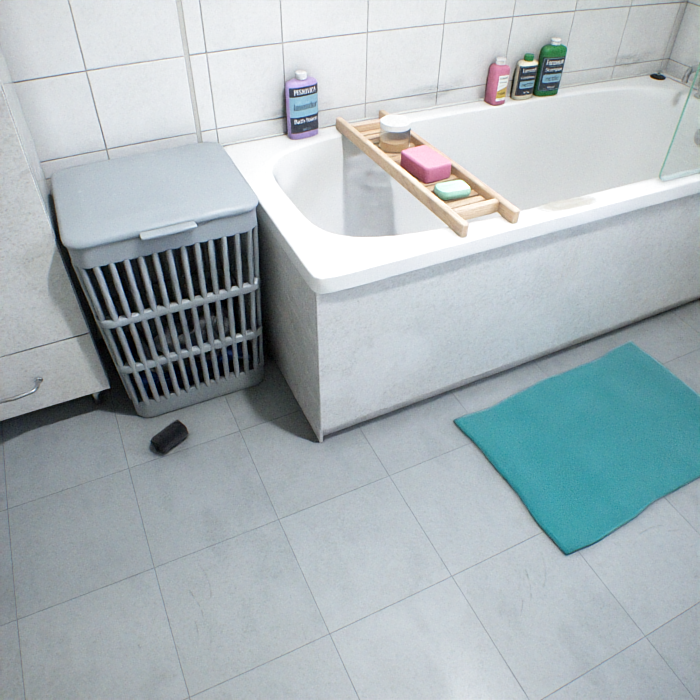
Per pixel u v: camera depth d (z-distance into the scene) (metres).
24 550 1.355
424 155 1.503
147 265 1.794
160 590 1.296
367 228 1.956
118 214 1.284
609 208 1.470
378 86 1.751
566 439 1.612
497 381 1.776
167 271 1.741
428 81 1.812
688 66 2.121
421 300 1.399
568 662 1.196
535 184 2.177
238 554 1.363
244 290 1.489
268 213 1.398
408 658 1.201
